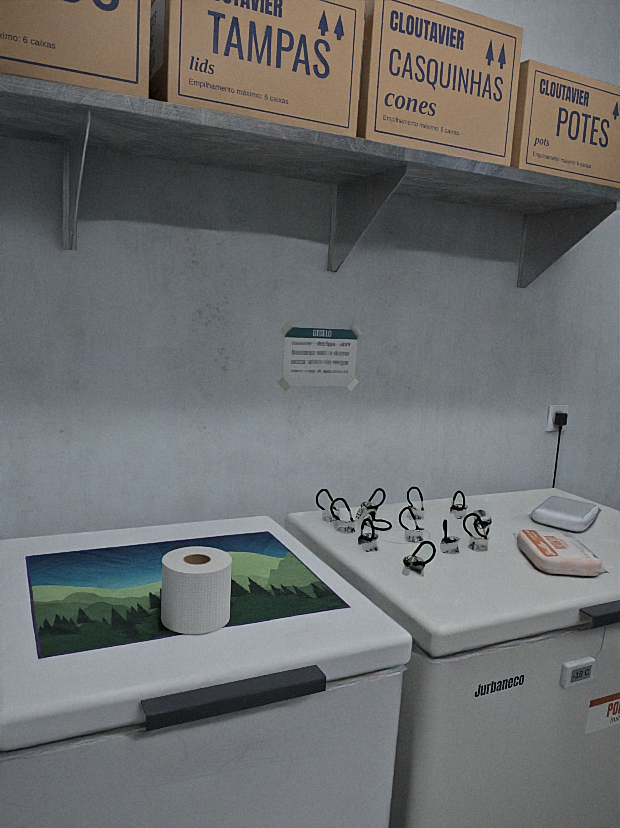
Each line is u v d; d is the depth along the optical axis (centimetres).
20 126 120.1
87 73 105.8
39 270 136.4
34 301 137.0
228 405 159.9
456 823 117.4
